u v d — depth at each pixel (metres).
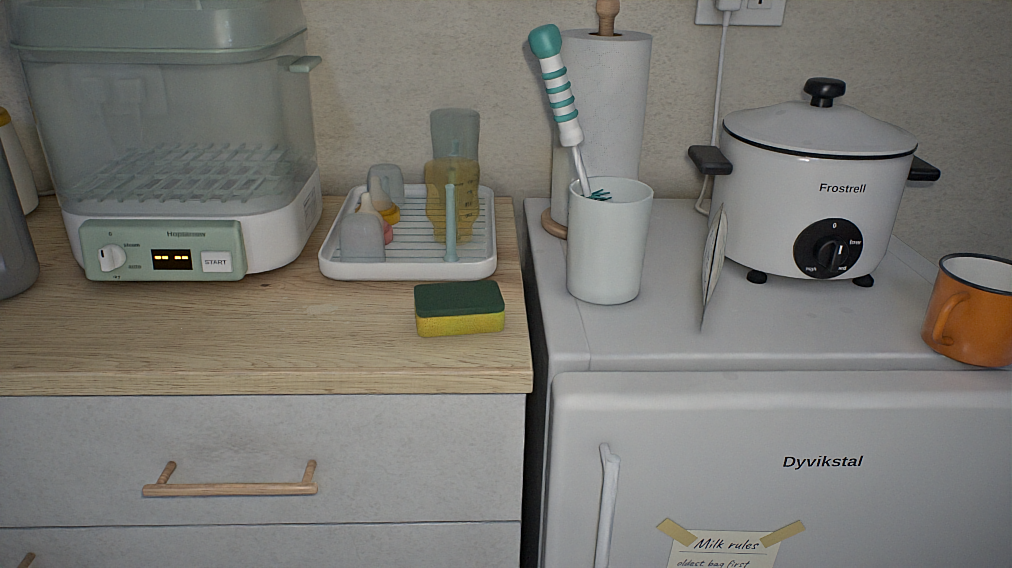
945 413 0.610
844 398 0.603
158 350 0.637
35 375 0.601
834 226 0.735
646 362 0.651
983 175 1.060
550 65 0.648
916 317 0.723
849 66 0.979
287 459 0.656
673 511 0.649
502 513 0.697
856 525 0.666
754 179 0.752
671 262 0.833
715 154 0.802
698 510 0.650
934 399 0.606
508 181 1.035
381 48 0.945
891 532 0.672
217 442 0.644
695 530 0.660
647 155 1.026
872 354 0.658
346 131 0.993
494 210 0.978
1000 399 0.609
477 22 0.935
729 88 0.987
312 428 0.641
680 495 0.641
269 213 0.745
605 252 0.701
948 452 0.630
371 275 0.764
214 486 0.622
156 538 0.694
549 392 0.663
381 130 0.994
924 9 0.949
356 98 0.973
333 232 0.844
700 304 0.739
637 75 0.807
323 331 0.673
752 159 0.748
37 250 0.826
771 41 0.960
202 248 0.722
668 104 0.993
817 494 0.646
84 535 0.689
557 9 0.931
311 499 0.679
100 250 0.697
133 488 0.665
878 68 0.982
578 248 0.716
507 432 0.652
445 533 0.706
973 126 1.025
